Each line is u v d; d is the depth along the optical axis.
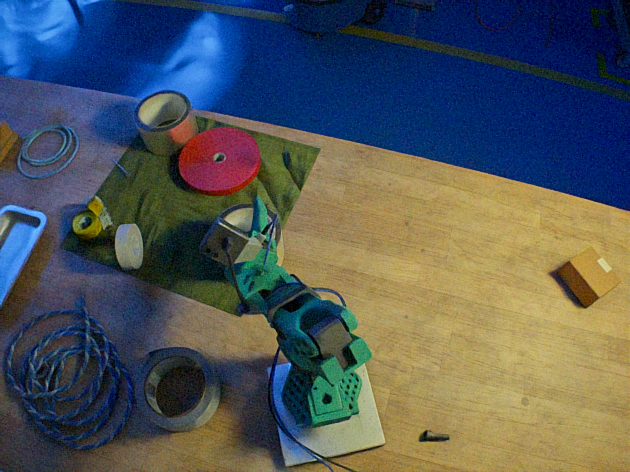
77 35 2.438
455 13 2.535
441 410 0.637
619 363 0.667
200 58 2.317
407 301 0.716
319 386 0.566
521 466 0.598
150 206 0.795
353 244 0.763
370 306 0.712
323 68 2.279
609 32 2.518
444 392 0.649
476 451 0.609
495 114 2.145
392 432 0.622
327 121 2.103
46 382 0.638
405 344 0.683
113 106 0.915
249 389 0.649
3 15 2.578
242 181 0.800
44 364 0.646
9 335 0.679
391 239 0.769
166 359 0.623
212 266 0.741
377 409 0.638
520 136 2.081
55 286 0.721
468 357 0.674
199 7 2.540
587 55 2.396
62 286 0.721
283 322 0.480
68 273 0.732
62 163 0.843
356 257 0.752
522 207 0.803
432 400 0.644
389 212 0.794
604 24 2.556
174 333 0.687
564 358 0.672
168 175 0.828
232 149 0.834
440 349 0.680
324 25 2.257
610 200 1.916
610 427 0.621
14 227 0.771
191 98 2.174
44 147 0.863
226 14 2.503
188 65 2.291
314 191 0.813
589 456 0.602
